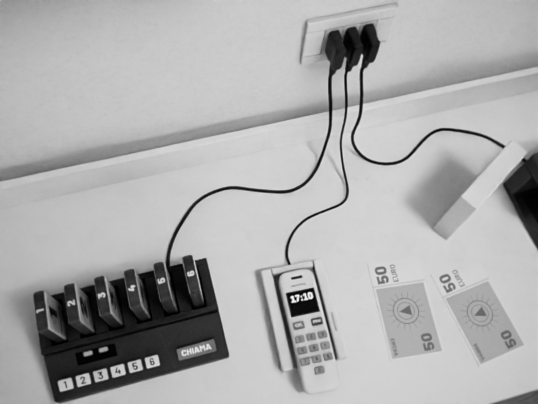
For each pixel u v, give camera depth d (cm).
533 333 80.3
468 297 81.8
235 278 81.5
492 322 80.5
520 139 92.5
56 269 80.9
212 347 74.5
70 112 72.9
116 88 71.0
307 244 84.0
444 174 89.4
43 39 60.3
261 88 79.5
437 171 89.6
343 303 80.8
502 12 78.4
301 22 68.9
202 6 62.1
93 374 72.5
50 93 68.5
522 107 94.9
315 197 87.0
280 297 79.5
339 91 85.8
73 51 63.1
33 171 83.2
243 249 83.3
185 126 83.2
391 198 87.4
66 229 83.3
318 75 80.3
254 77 76.7
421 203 87.3
